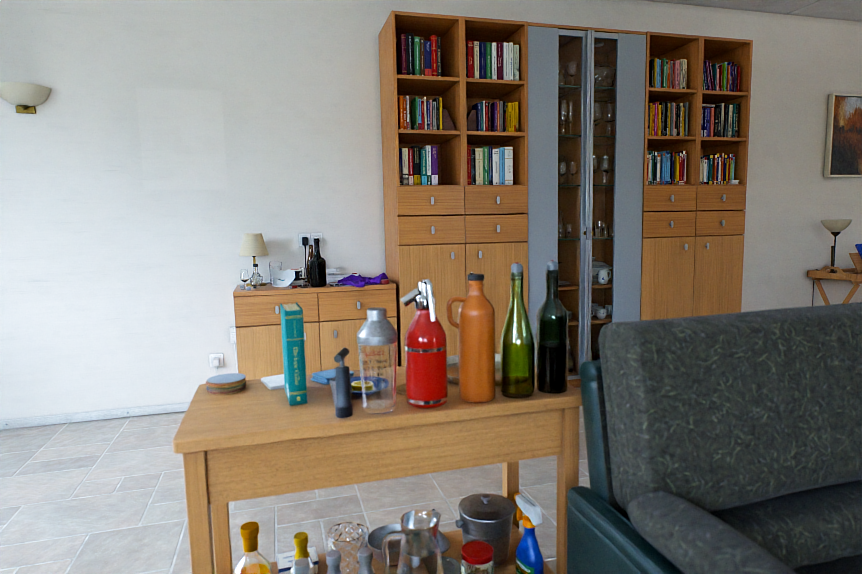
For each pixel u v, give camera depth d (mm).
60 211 3187
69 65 3124
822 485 1152
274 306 3143
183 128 3311
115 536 2068
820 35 4472
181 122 3305
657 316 3833
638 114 3638
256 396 1371
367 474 1232
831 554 1100
